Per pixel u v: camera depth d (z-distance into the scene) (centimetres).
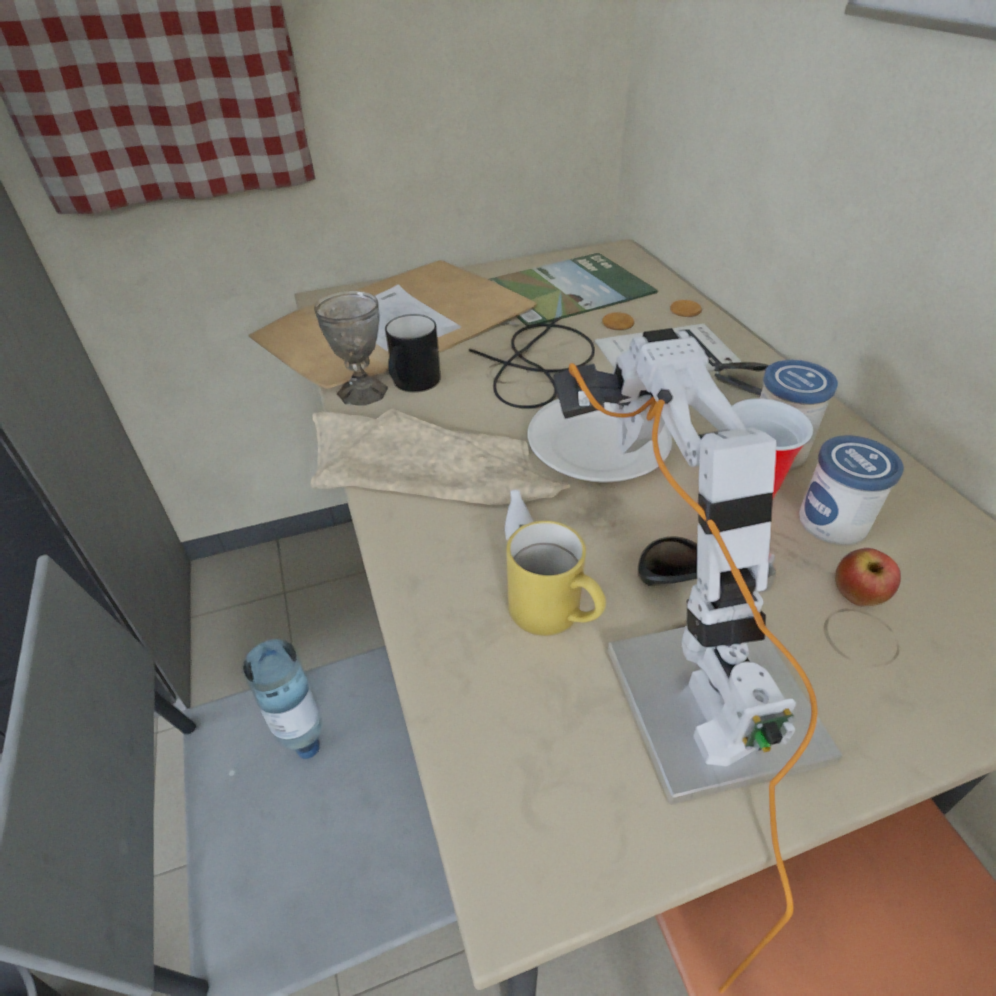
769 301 112.3
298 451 168.1
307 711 82.1
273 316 143.9
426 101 127.1
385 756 90.5
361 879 79.3
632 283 130.9
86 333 133.5
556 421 96.5
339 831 83.4
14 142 110.7
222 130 112.9
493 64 126.8
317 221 134.4
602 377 64.5
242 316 141.7
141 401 146.2
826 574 75.6
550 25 125.8
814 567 76.4
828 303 100.1
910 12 76.6
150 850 68.5
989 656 67.2
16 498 97.5
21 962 48.0
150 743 77.0
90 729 66.6
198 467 161.5
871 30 83.0
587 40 129.6
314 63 117.4
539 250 154.7
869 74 84.7
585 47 130.3
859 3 82.4
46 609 67.4
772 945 73.5
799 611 71.8
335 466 90.3
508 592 70.0
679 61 119.9
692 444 53.5
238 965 73.1
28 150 105.8
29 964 48.6
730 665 57.5
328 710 95.8
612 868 53.3
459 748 61.0
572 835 55.2
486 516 83.6
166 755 138.4
